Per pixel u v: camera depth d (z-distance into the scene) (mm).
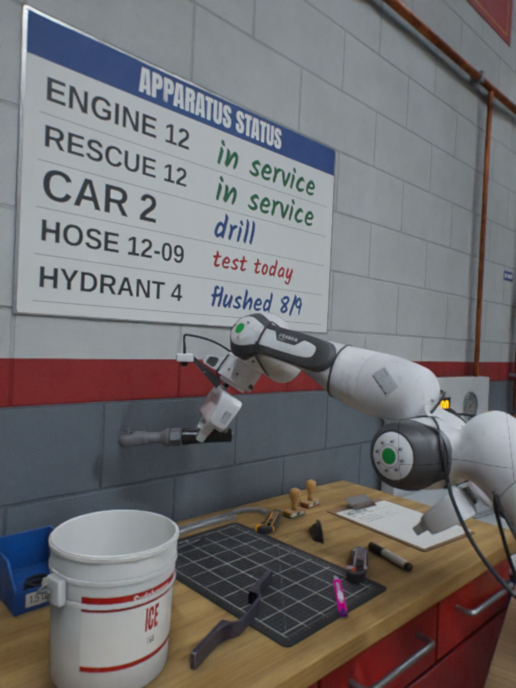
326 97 1661
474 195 2412
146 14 1209
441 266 2223
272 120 1495
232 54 1389
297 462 1629
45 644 776
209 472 1387
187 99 1290
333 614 891
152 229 1234
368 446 1895
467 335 2418
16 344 1035
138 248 1210
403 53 1957
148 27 1213
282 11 1512
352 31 1740
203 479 1373
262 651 781
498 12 2497
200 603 912
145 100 1210
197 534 1221
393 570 1081
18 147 1023
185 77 1289
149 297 1235
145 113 1211
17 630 809
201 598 930
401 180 1982
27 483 1060
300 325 1609
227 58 1378
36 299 1055
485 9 2401
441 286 2229
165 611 717
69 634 665
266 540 1203
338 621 874
